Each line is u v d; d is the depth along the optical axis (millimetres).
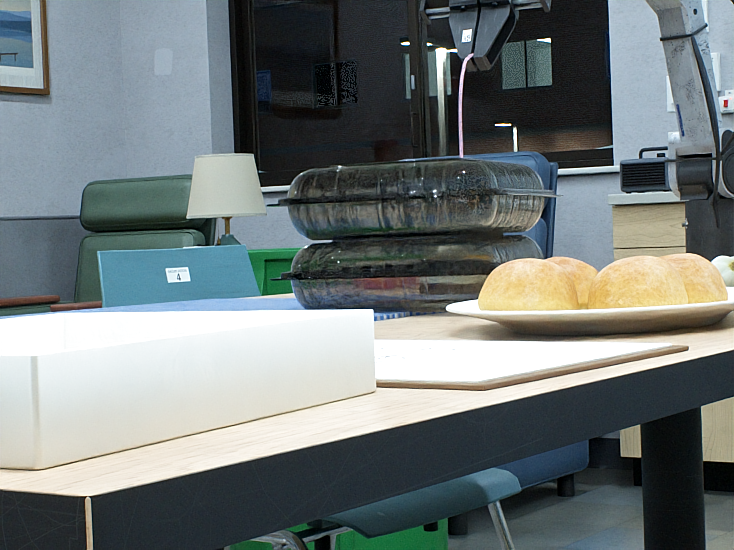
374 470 610
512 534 4173
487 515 4461
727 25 4931
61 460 548
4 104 5834
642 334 1074
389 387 776
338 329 724
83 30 6182
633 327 1081
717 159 1958
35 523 494
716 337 1022
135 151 6343
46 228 6000
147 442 593
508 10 1768
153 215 5625
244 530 543
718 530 4120
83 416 559
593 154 5367
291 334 687
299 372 693
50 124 6027
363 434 605
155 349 598
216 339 635
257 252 3533
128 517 495
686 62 2041
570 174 5236
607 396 783
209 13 6121
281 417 669
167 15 6216
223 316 796
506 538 2359
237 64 6210
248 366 656
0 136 5815
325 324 714
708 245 2058
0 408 545
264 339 667
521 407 709
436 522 2311
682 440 1932
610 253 5191
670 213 4662
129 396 583
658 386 835
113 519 490
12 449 543
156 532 506
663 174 4699
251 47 6229
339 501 591
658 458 1939
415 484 635
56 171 6049
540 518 4385
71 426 553
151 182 5672
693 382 874
